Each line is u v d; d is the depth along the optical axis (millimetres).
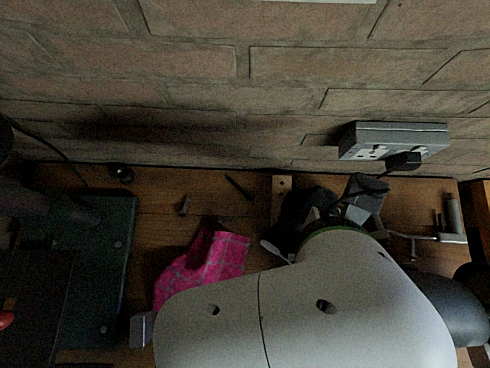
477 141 546
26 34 325
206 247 700
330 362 196
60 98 451
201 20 287
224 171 767
